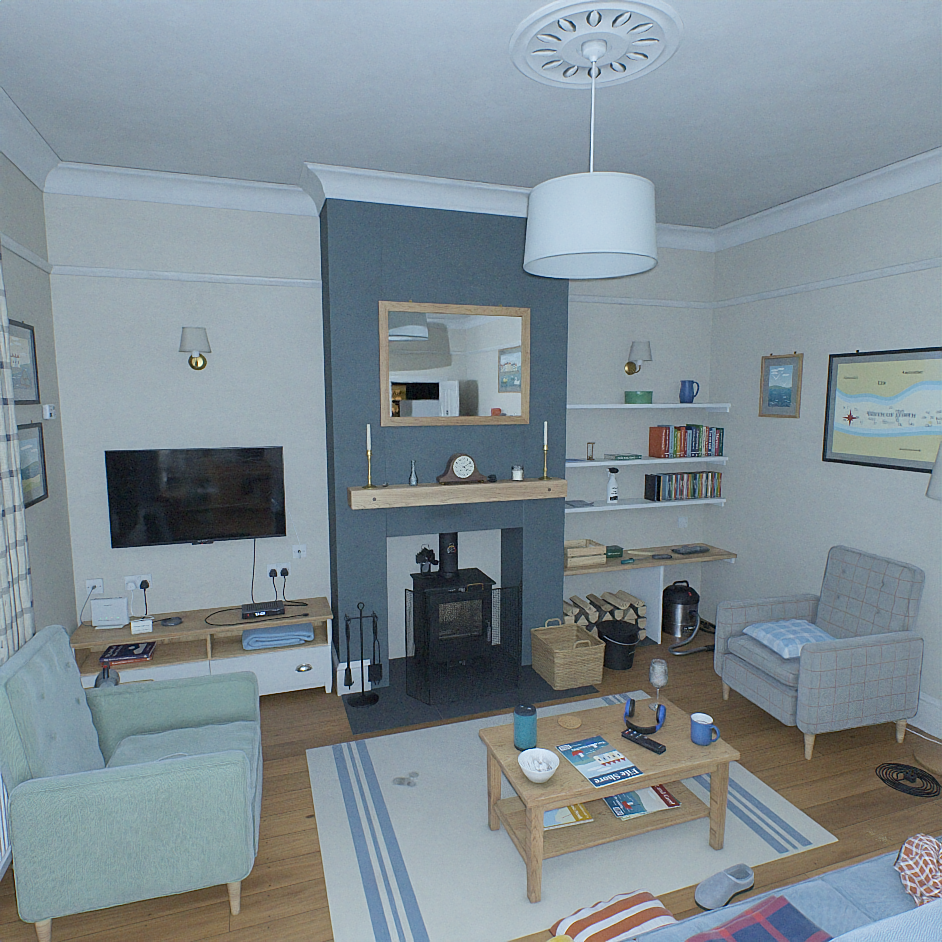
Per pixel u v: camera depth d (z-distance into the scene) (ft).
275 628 12.651
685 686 12.917
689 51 7.398
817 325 13.059
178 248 11.914
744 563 15.307
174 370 12.133
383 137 9.860
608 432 15.415
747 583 15.240
